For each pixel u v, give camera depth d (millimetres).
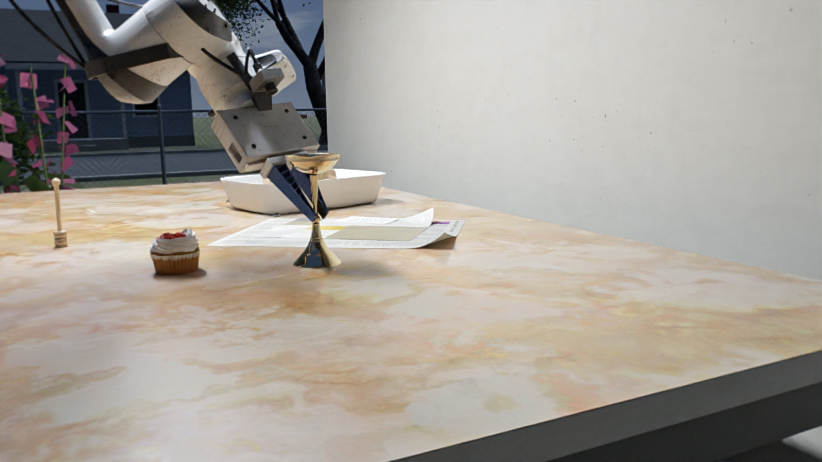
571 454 488
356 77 2685
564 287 808
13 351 616
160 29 908
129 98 944
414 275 880
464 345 612
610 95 1441
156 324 689
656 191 1350
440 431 447
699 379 526
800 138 1074
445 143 2093
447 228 1231
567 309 718
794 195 1091
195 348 616
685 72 1262
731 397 542
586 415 476
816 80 1043
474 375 542
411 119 2286
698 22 1227
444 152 2103
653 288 796
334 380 536
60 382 541
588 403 486
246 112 972
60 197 1828
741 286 799
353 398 502
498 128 1828
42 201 1745
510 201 1806
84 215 1479
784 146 1099
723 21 1181
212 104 988
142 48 910
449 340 626
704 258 952
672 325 659
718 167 1215
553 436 465
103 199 1766
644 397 499
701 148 1245
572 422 471
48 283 870
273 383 532
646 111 1355
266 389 521
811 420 611
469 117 1955
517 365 562
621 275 862
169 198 1764
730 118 1185
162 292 815
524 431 453
